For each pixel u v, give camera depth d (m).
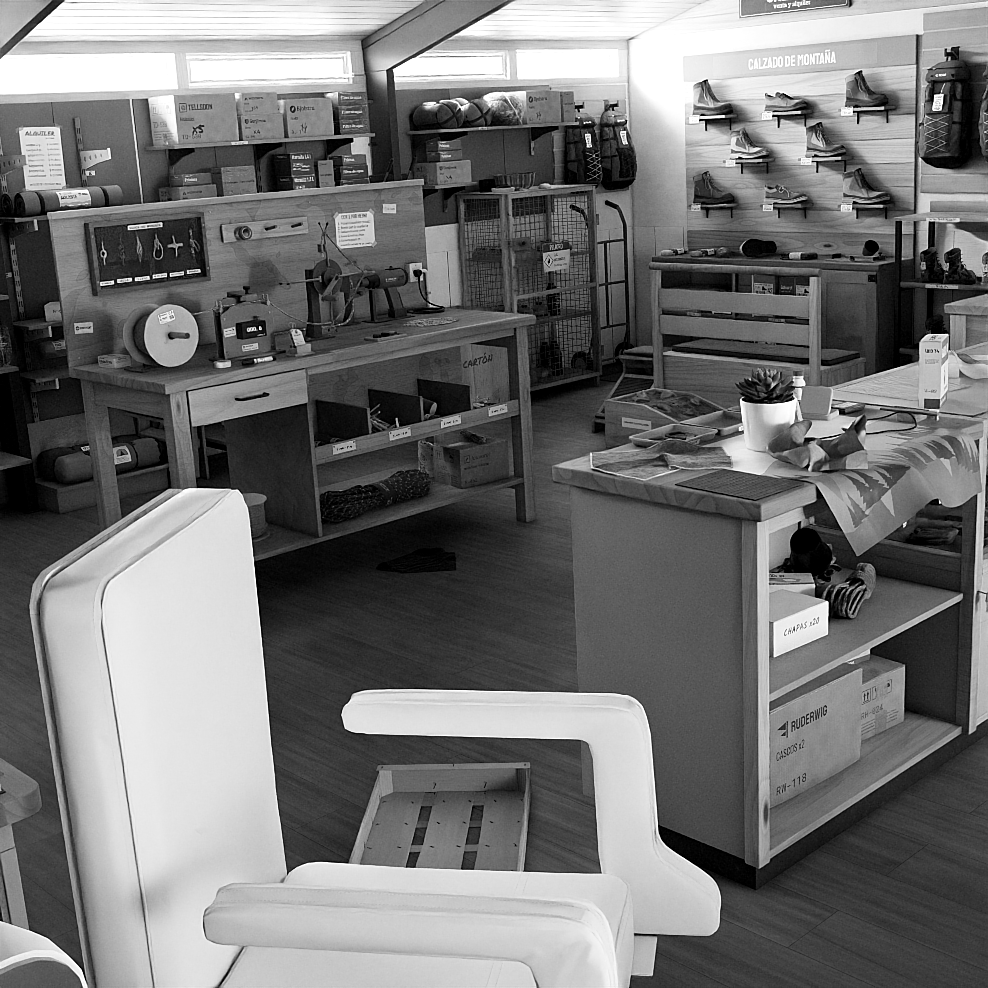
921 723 3.649
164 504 1.914
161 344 4.908
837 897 3.057
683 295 7.318
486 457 5.978
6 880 1.766
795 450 3.030
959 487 3.171
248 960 1.915
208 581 1.848
